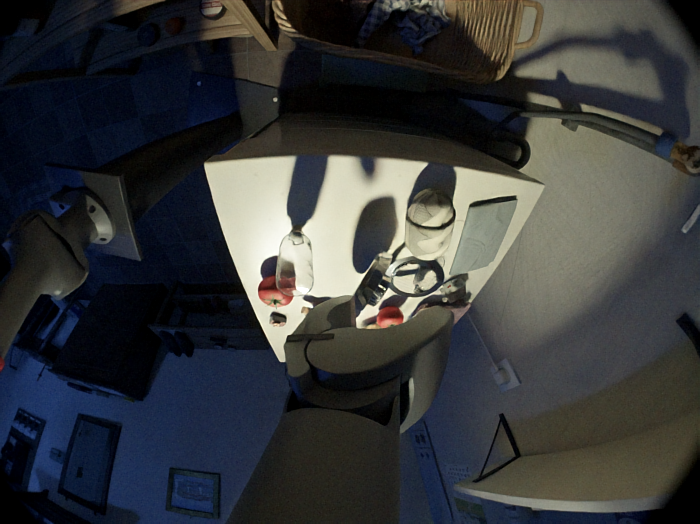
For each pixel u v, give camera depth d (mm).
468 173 256
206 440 852
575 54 188
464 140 591
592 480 99
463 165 255
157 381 1042
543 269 367
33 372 641
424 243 255
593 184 238
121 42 294
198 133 482
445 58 433
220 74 652
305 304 393
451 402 678
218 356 1294
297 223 272
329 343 114
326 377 92
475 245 344
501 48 288
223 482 692
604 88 166
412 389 111
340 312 172
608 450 128
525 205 311
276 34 592
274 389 1184
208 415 971
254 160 208
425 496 711
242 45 593
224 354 1315
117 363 822
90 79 440
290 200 248
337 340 116
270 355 1368
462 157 313
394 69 462
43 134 458
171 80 603
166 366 1142
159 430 808
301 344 114
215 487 653
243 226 260
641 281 162
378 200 268
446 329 123
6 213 545
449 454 624
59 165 146
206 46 532
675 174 96
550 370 320
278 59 666
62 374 609
